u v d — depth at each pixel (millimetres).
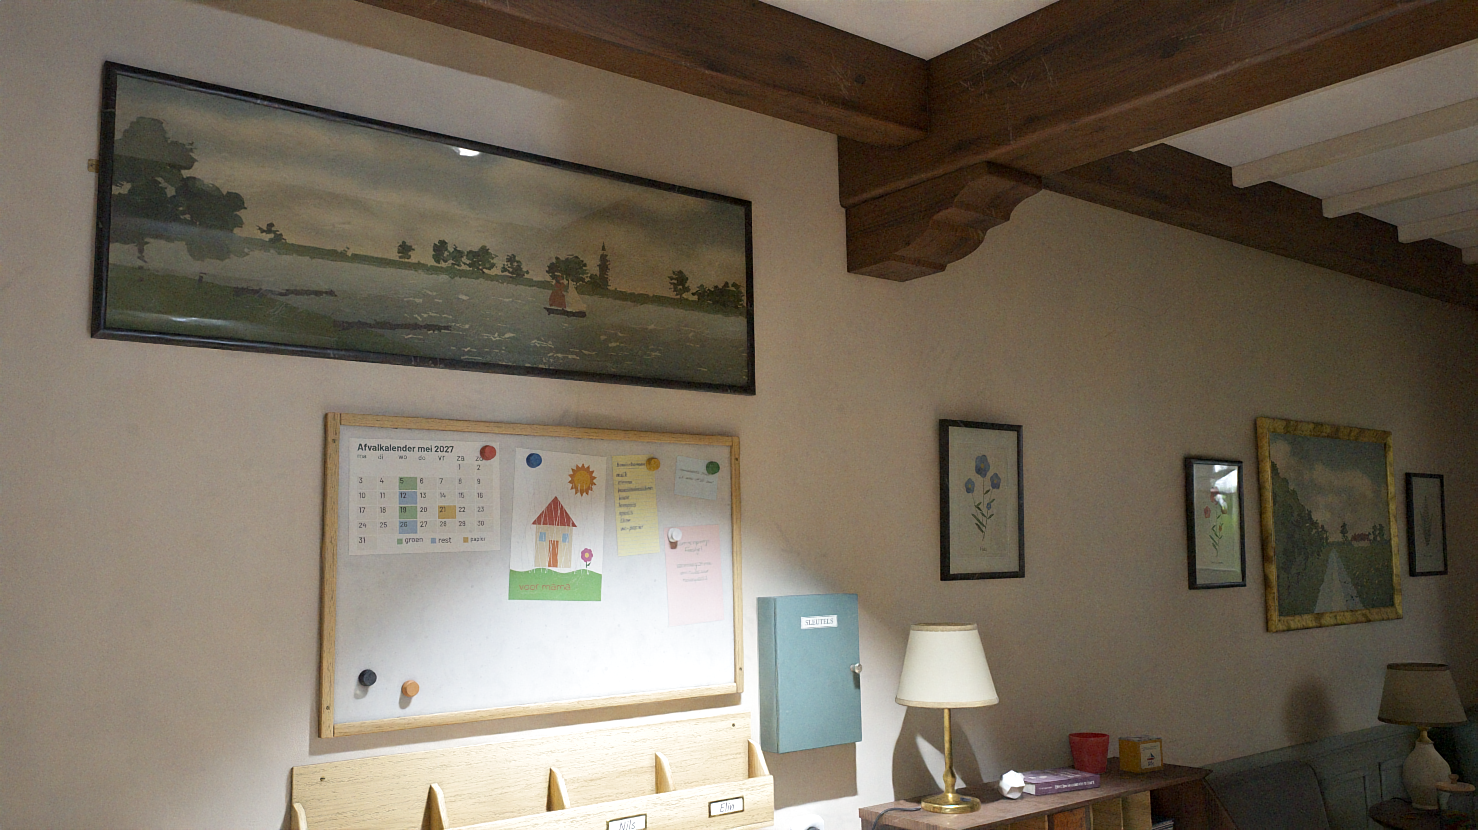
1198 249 4055
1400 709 4096
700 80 2415
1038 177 2768
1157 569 3701
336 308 2154
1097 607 3490
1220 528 3919
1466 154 3544
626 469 2506
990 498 3214
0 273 1842
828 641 2724
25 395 1846
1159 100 2322
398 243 2242
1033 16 2548
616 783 2410
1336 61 2151
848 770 2818
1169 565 3745
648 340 2576
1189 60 2249
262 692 2016
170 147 2006
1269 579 4070
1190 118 2422
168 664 1931
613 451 2492
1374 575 4567
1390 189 3798
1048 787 2907
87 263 1919
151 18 2021
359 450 2153
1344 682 4370
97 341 1916
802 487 2823
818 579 2824
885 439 3014
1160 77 2296
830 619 2735
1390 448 4722
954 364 3210
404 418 2204
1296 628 4138
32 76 1899
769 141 2875
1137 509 3669
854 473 2934
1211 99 2322
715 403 2687
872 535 2950
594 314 2497
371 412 2187
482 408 2327
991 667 3172
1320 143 3406
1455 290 4616
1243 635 3972
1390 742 4545
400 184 2257
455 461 2267
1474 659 5106
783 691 2626
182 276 1996
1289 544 4182
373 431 2174
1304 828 3698
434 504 2232
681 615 2554
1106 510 3568
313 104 2181
